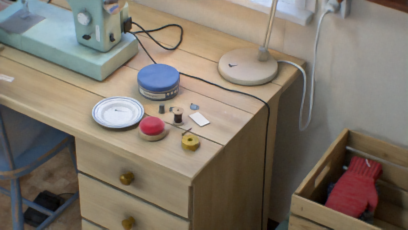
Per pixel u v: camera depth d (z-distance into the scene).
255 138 2.564
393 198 2.644
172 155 2.303
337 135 2.750
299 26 2.617
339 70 2.620
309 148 2.838
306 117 2.779
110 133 2.368
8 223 3.154
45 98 2.484
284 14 2.560
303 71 2.615
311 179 2.433
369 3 2.450
